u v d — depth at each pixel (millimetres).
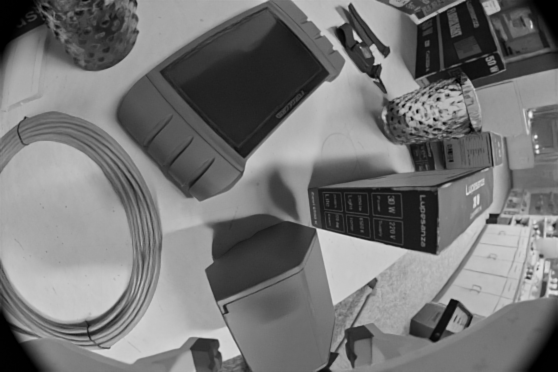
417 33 398
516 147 3764
